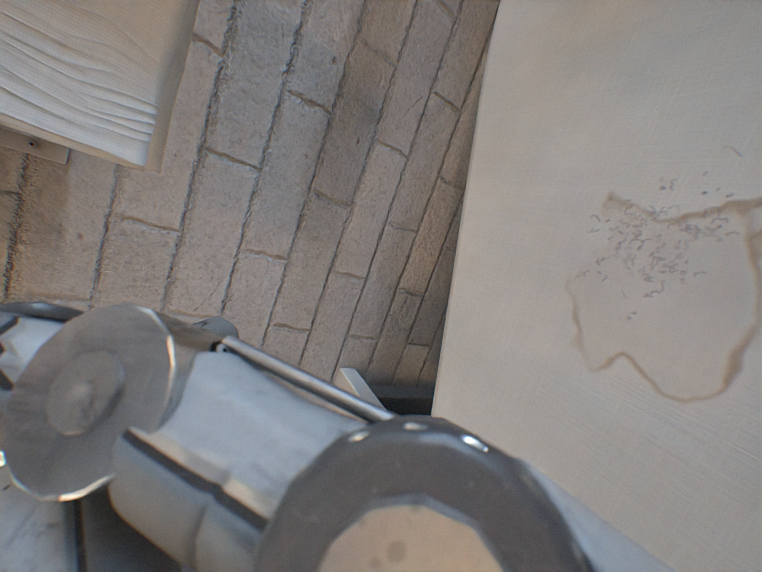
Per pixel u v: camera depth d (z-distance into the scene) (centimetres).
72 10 12.2
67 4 12.1
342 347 55.7
